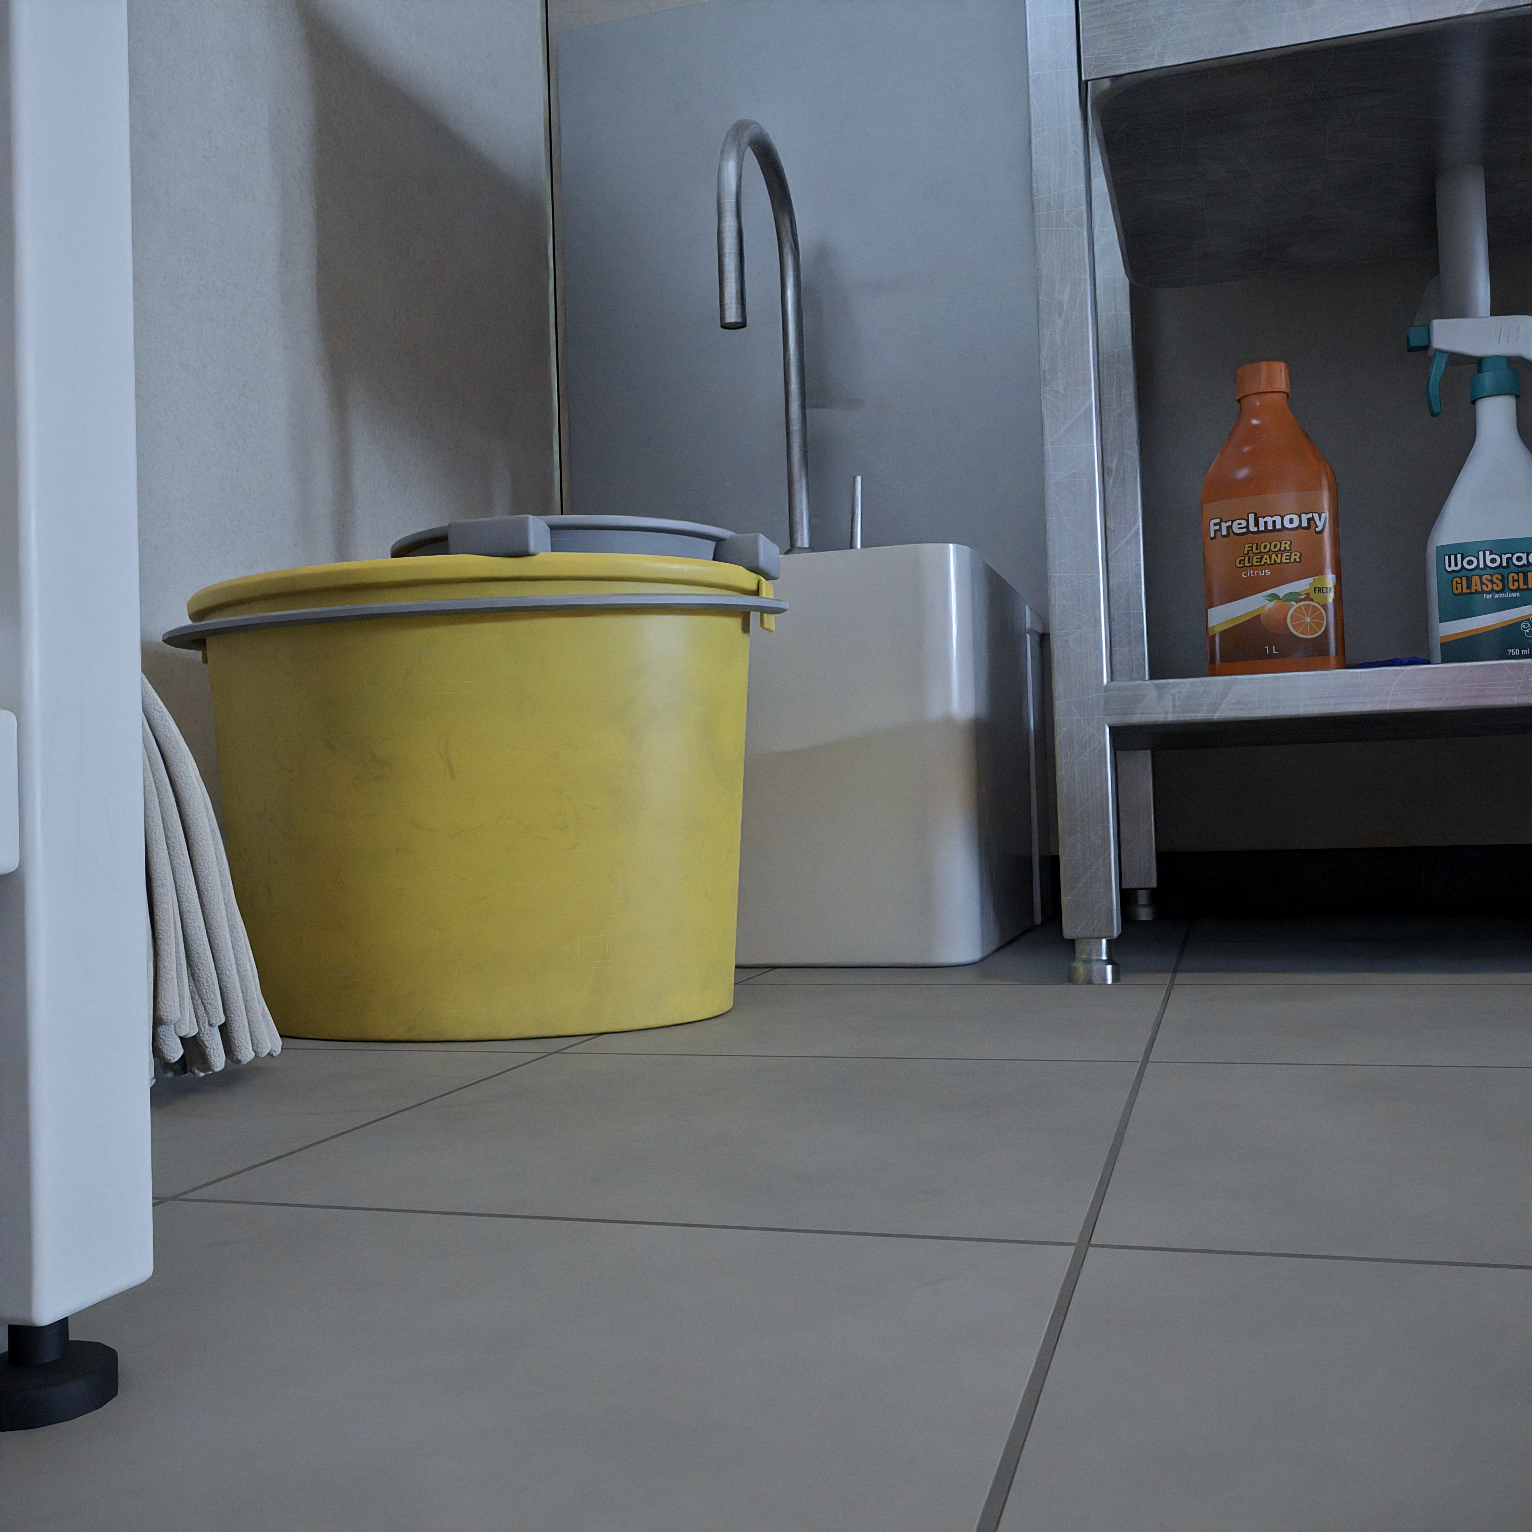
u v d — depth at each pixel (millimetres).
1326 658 1129
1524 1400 302
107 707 334
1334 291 1537
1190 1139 542
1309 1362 327
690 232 1737
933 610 1143
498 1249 434
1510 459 1103
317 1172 538
